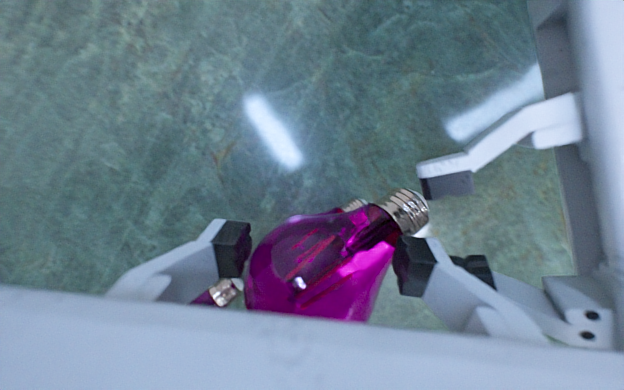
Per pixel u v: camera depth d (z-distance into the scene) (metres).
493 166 0.229
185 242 0.229
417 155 0.226
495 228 0.234
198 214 0.227
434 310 0.084
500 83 0.222
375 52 0.218
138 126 0.220
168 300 0.067
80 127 0.219
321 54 0.218
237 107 0.220
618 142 0.060
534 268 0.238
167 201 0.226
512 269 0.237
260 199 0.227
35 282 0.230
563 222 0.234
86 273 0.230
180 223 0.228
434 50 0.219
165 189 0.225
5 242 0.226
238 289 0.214
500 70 0.221
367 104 0.222
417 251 0.085
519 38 0.219
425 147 0.226
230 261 0.088
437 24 0.217
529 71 0.222
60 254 0.228
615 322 0.073
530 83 0.223
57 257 0.228
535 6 0.079
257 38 0.215
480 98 0.223
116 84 0.217
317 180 0.227
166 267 0.072
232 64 0.217
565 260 0.237
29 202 0.224
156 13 0.212
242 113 0.221
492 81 0.222
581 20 0.060
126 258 0.230
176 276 0.075
